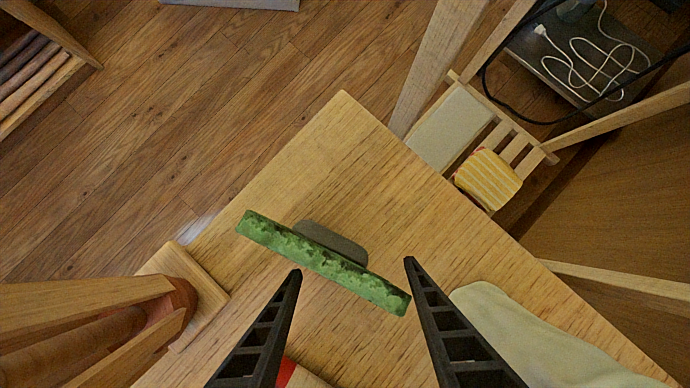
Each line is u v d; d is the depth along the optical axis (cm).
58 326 13.8
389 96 105.6
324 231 18.3
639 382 8.6
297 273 12.8
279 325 9.6
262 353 8.5
